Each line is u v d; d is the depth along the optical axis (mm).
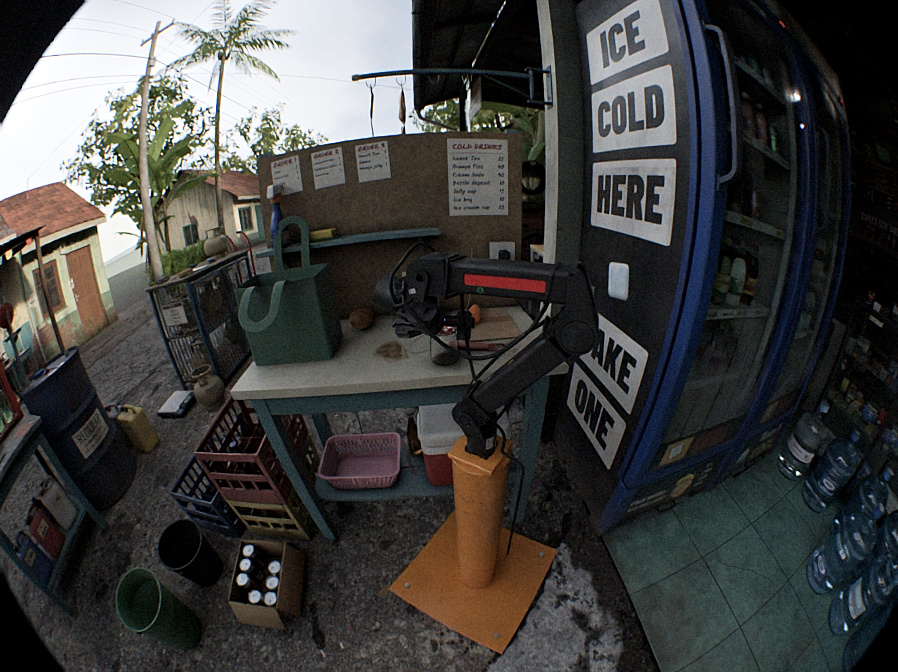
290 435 1100
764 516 879
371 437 1214
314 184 857
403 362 803
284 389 702
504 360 797
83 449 756
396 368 777
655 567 875
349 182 874
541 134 4845
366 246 980
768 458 1179
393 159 860
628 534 1043
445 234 997
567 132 932
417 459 1222
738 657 374
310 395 719
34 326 1744
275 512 1122
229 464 992
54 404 587
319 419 1206
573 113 896
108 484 891
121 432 1268
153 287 1576
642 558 927
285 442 835
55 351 2420
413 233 880
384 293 530
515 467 1166
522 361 480
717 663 405
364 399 783
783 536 730
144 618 402
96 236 3449
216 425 961
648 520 1082
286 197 858
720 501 1056
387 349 870
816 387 1248
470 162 894
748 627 464
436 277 473
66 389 685
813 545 578
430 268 470
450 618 807
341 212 915
